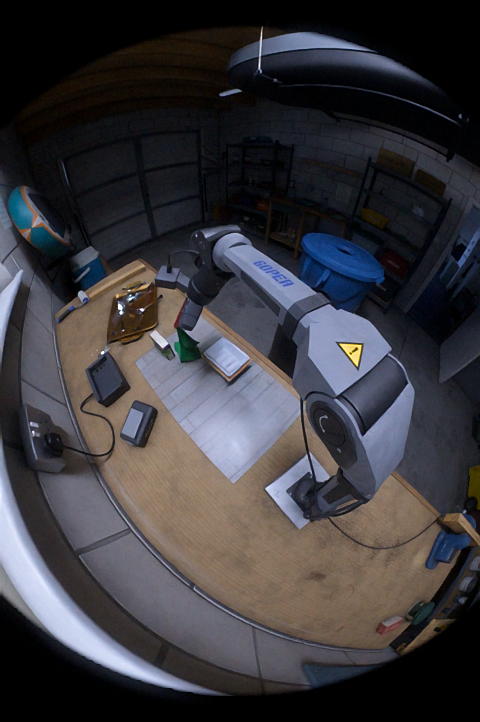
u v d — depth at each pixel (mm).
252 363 599
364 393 113
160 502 374
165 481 406
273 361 1482
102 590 83
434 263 1395
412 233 1407
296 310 144
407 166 708
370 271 1047
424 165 630
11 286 302
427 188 705
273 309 171
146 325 666
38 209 396
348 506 145
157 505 369
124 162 1466
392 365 126
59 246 602
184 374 570
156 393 532
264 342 1743
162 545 307
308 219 2415
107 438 447
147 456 436
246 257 194
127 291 766
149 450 446
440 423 1297
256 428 494
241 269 191
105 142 960
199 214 3268
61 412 402
